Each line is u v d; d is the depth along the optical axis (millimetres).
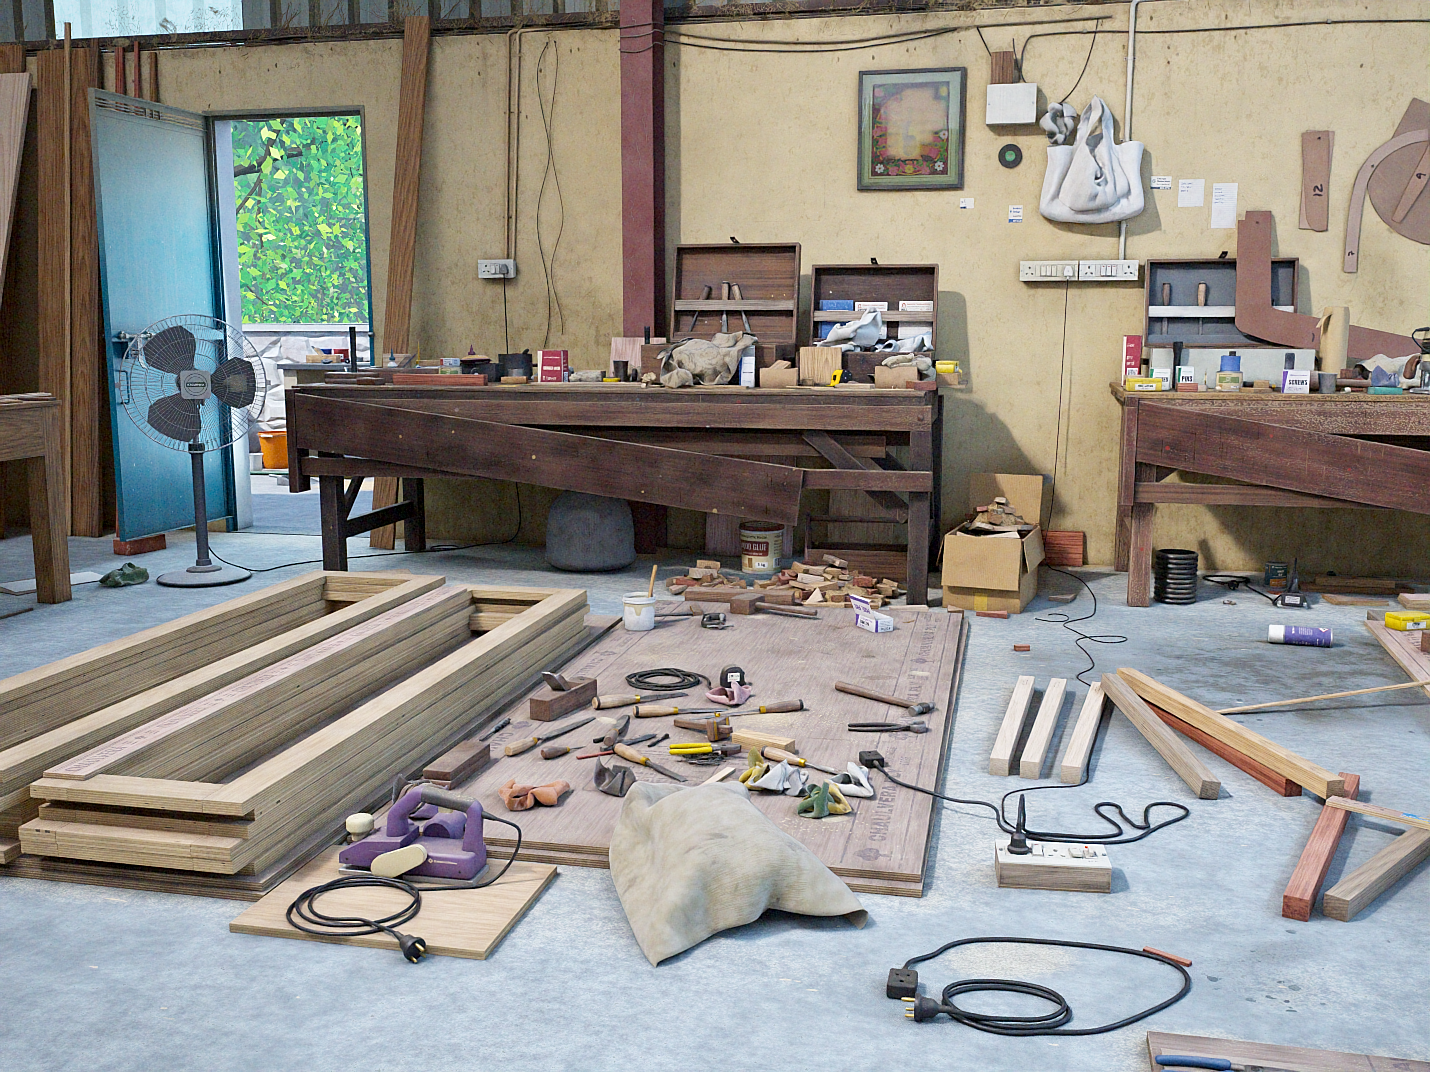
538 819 2903
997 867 2670
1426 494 4876
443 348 6644
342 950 2376
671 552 6399
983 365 6084
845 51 6004
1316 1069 1934
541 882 2621
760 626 4739
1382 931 2451
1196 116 5728
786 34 6049
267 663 3582
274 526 7244
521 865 2703
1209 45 5675
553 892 2617
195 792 2606
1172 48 5708
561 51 6286
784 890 2443
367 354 10145
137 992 2227
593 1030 2108
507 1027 2117
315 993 2224
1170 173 5786
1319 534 5880
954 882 2665
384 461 5553
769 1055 2037
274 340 10297
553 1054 2039
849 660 4264
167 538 6874
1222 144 5723
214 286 6831
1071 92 5818
